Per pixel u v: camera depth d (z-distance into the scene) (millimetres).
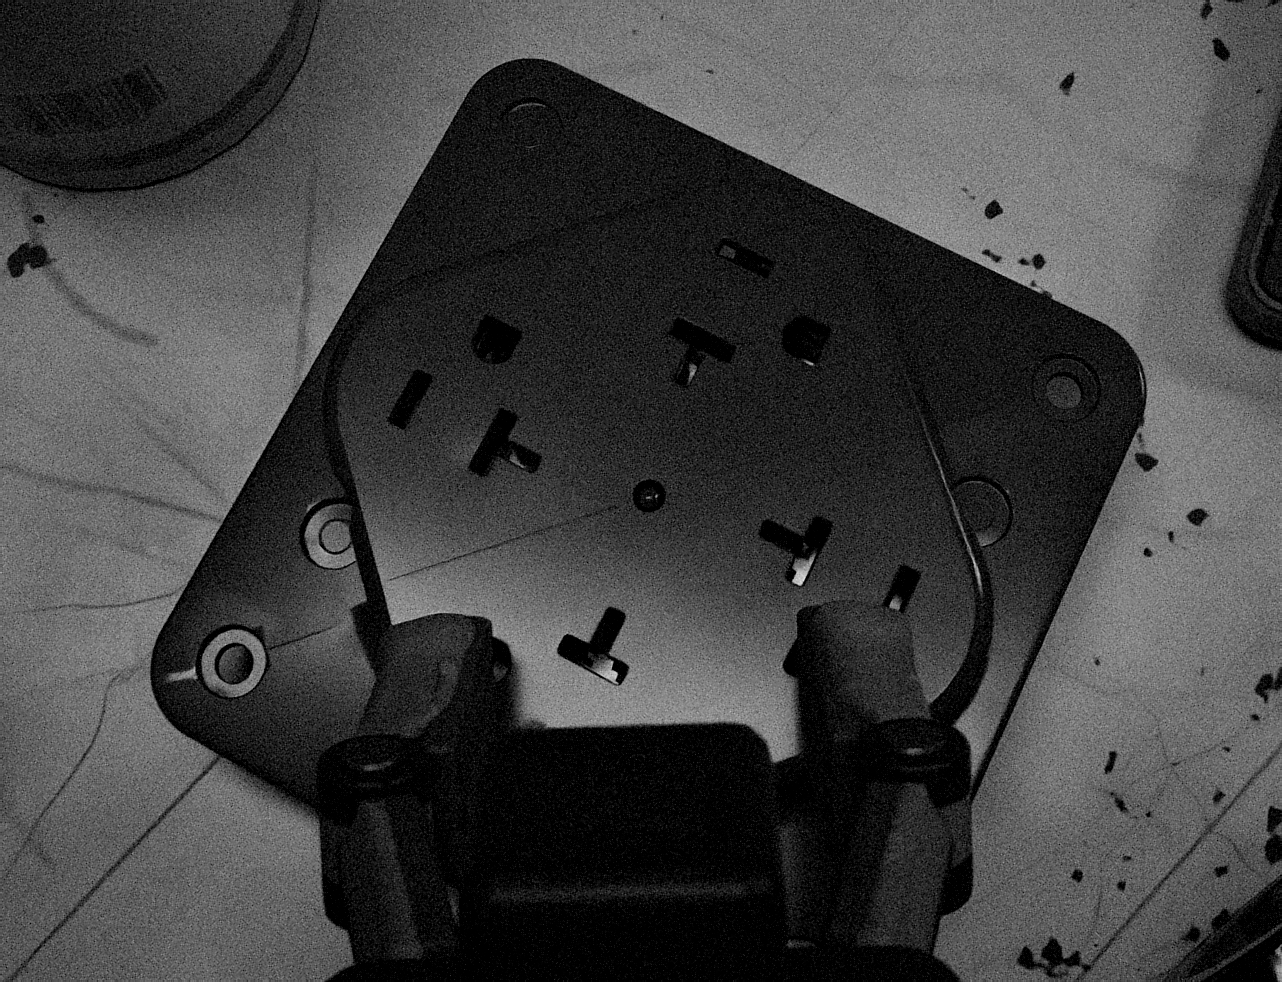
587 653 312
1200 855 337
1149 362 364
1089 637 349
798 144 380
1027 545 326
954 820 245
